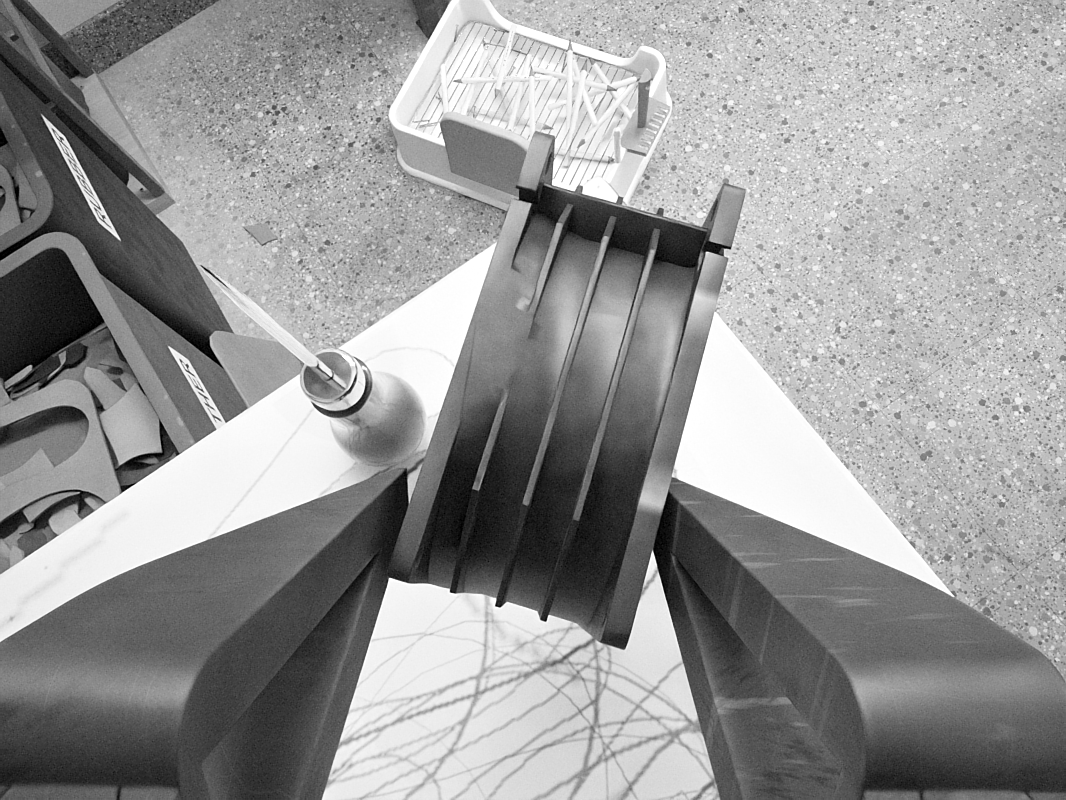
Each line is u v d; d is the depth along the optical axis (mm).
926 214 1334
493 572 142
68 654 71
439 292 299
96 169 1149
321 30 1553
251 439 290
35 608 280
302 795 99
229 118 1516
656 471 125
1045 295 1277
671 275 142
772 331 1302
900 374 1263
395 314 298
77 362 905
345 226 1429
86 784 68
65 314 901
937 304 1289
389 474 137
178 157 1502
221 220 1456
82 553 284
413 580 126
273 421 291
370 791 253
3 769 67
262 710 107
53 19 1451
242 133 1504
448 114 1231
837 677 73
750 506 267
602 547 132
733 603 100
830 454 270
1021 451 1214
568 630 261
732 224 135
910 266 1311
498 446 129
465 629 264
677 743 249
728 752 104
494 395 128
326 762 108
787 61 1439
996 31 1417
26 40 1222
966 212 1328
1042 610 1150
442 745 255
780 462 270
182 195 1478
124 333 780
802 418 274
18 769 67
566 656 259
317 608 100
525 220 135
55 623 76
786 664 84
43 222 825
